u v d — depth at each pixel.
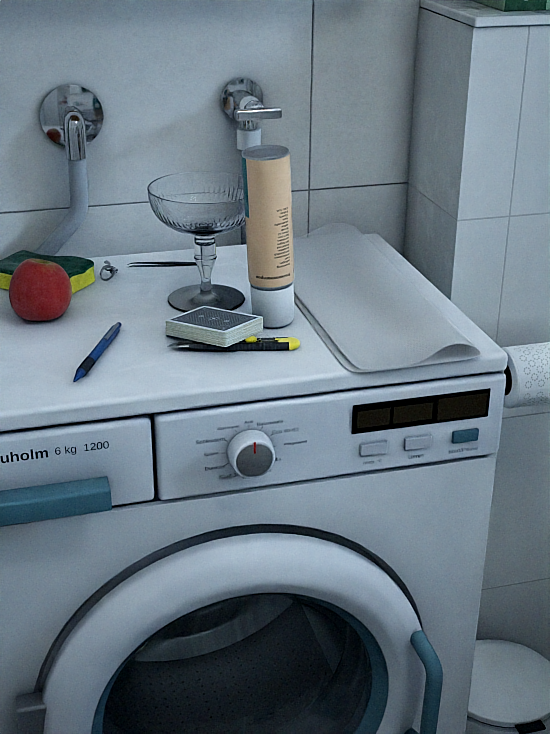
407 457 1.171
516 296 1.460
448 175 1.398
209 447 1.099
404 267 1.376
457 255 1.409
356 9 1.410
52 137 1.371
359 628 1.222
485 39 1.293
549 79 1.337
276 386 1.092
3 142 1.364
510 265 1.437
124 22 1.340
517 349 1.406
